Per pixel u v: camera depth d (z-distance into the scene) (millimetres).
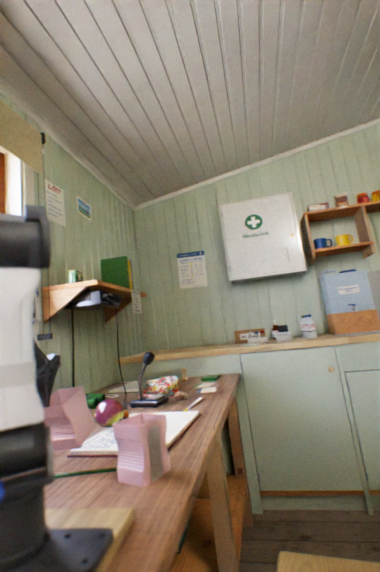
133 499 478
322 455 1577
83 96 1467
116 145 1856
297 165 2411
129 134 1795
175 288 2459
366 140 2334
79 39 1216
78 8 1110
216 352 1749
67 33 1180
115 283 1753
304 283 2271
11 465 354
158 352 2058
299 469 1588
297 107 1963
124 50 1304
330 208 2110
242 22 1329
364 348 1613
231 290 2373
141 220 2612
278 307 2276
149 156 2043
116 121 1673
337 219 2287
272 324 2273
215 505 970
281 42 1475
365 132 2344
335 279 2047
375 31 1555
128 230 2463
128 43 1280
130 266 1815
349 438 1564
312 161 2392
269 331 2263
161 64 1414
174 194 2571
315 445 1590
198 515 1275
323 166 2369
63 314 1469
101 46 1262
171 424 811
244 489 1442
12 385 361
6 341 362
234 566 934
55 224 1521
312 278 2259
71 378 1459
